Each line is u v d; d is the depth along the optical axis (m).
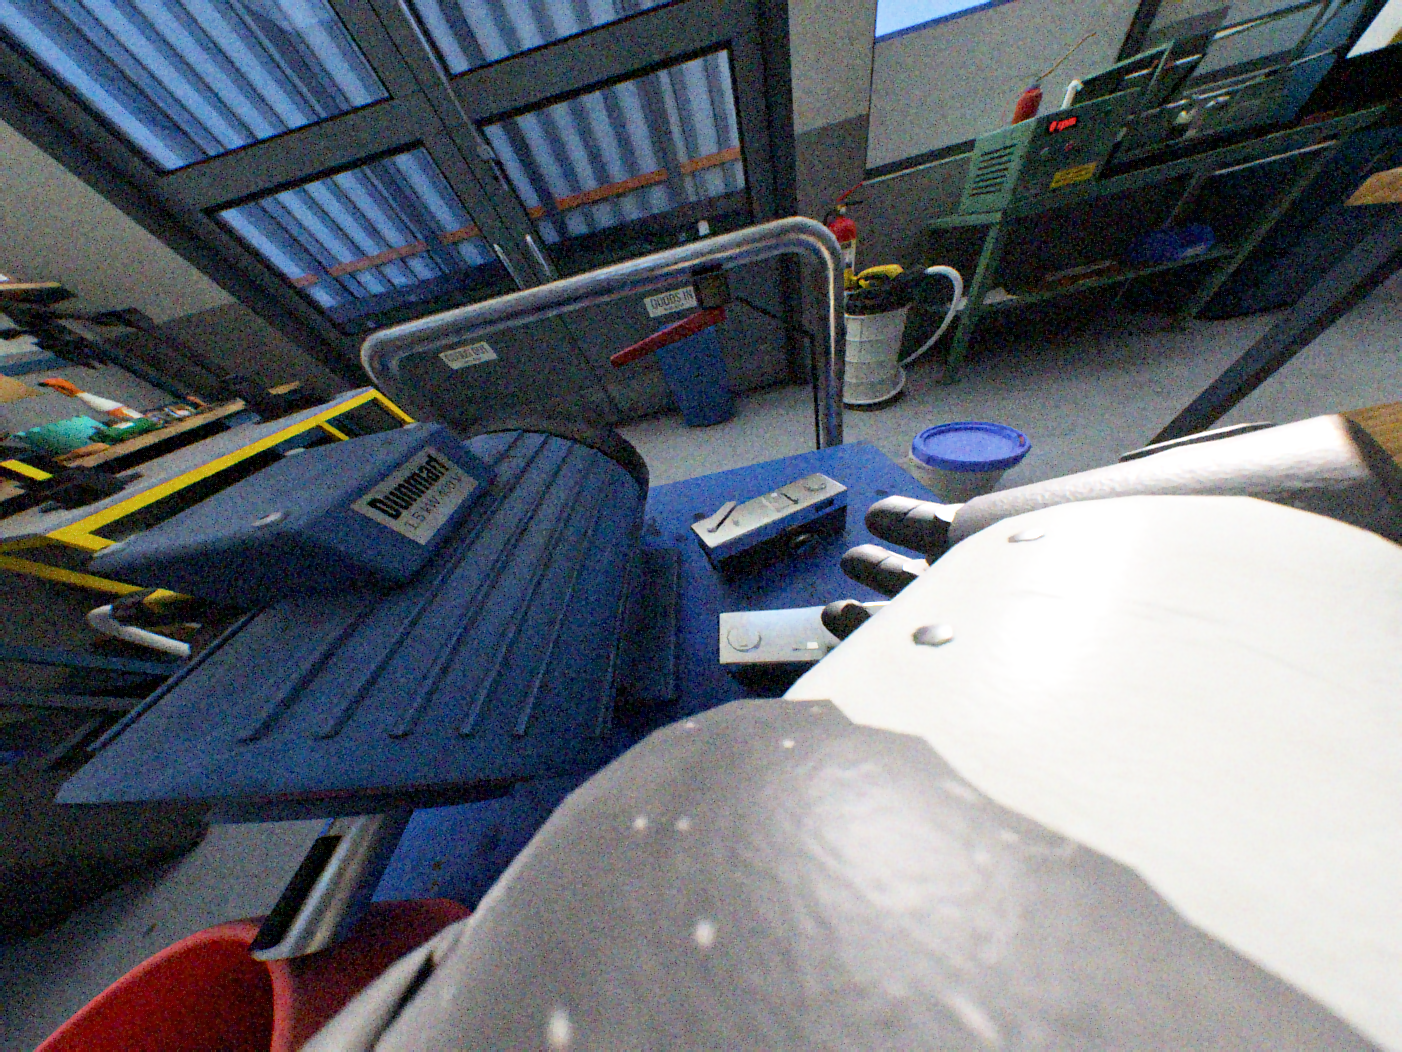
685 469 1.777
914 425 1.633
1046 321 2.157
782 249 0.303
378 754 0.090
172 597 0.538
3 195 1.246
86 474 0.915
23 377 1.395
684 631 0.259
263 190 1.389
